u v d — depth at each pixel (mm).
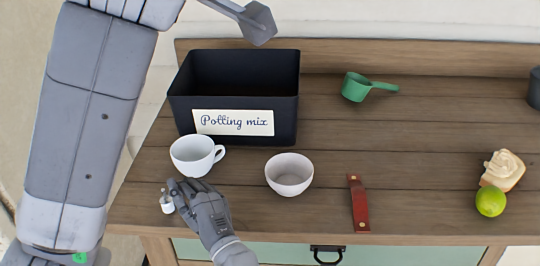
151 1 200
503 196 713
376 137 945
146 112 1389
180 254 882
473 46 1106
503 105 1038
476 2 1055
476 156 878
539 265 830
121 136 241
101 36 207
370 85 1053
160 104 1366
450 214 748
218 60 1043
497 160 782
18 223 254
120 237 1351
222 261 626
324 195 801
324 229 733
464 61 1139
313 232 729
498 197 707
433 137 938
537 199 766
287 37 1154
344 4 1091
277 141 916
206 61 1047
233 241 650
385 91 1107
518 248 793
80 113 223
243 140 921
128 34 213
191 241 846
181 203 674
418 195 791
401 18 1100
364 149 911
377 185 818
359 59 1163
